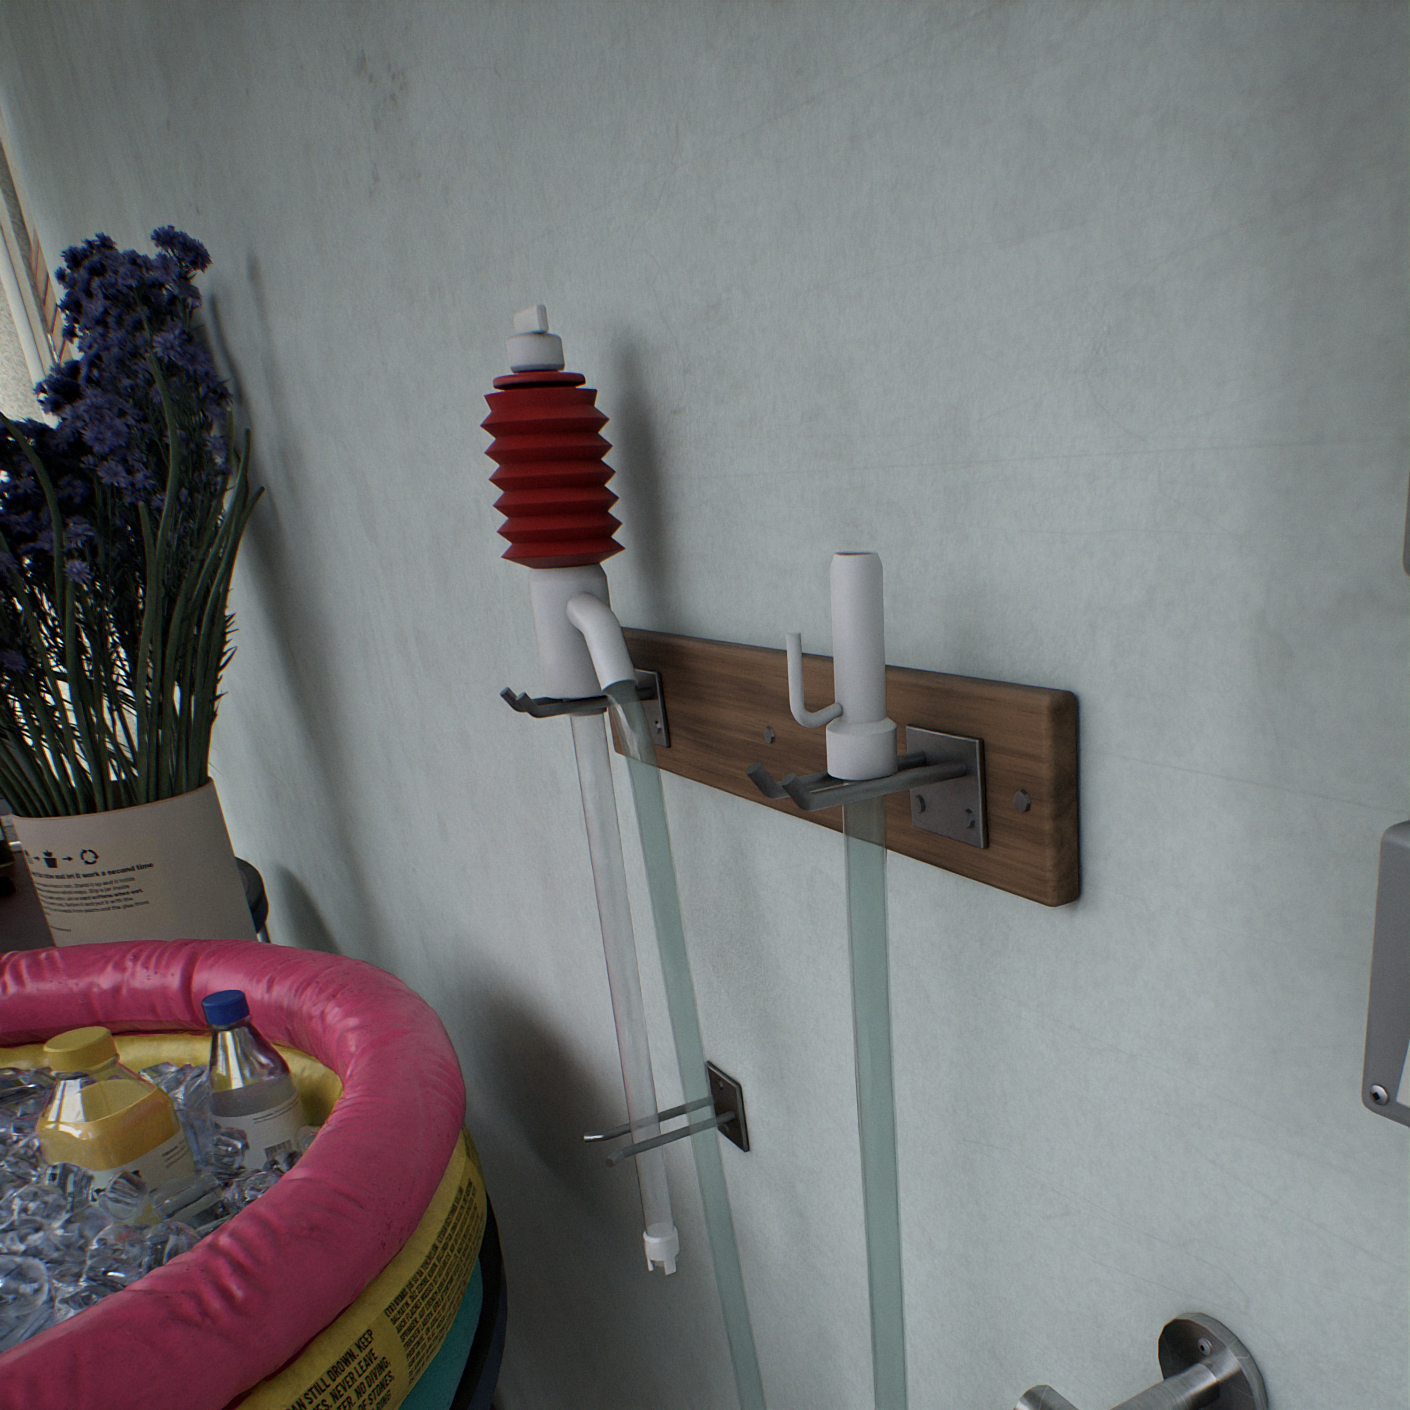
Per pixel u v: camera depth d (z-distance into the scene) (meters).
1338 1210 0.370
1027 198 0.366
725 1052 0.751
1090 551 0.383
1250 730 0.349
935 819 0.463
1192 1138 0.416
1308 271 0.297
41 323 4.281
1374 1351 0.373
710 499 0.579
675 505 0.611
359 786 1.541
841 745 0.422
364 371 1.015
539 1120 1.210
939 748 0.448
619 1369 1.209
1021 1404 0.424
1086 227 0.350
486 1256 1.060
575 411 0.581
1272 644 0.335
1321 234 0.292
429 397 0.890
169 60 1.328
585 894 0.897
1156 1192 0.440
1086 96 0.338
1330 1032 0.355
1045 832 0.416
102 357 1.451
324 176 0.961
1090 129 0.340
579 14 0.559
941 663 0.463
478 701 0.995
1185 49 0.309
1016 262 0.376
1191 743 0.369
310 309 1.109
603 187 0.584
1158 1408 0.419
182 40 1.249
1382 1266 0.362
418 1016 0.960
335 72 0.871
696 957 0.749
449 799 1.166
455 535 0.927
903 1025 0.560
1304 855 0.345
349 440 1.118
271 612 1.753
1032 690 0.409
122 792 1.474
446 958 1.376
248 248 1.252
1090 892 0.426
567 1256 1.268
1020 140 0.362
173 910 1.538
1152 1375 0.472
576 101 0.584
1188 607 0.356
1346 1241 0.371
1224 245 0.315
